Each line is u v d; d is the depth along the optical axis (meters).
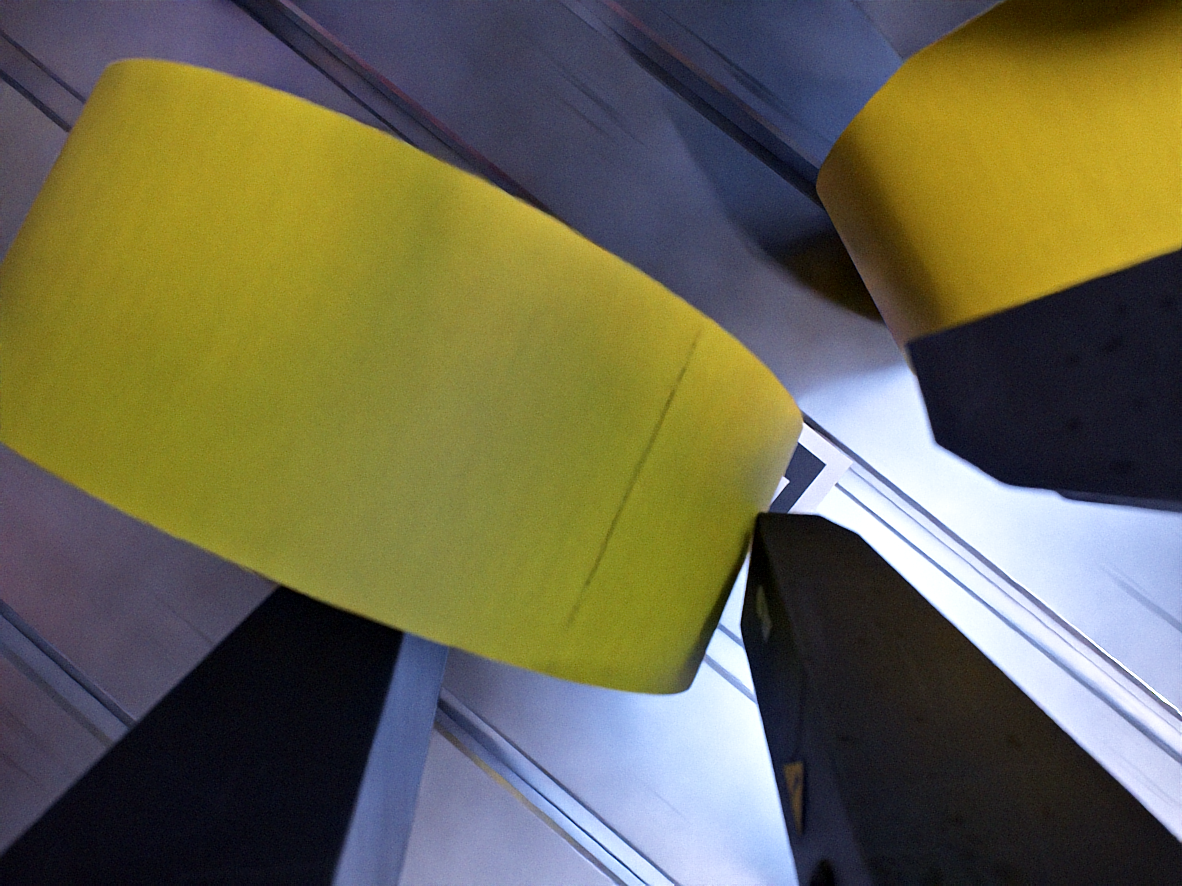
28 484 0.213
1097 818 0.077
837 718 0.087
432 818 0.205
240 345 0.080
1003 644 0.208
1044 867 0.073
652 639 0.102
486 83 0.222
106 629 0.210
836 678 0.092
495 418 0.084
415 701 0.104
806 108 0.221
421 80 0.222
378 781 0.086
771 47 0.223
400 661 0.095
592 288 0.087
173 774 0.080
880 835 0.075
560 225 0.085
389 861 0.091
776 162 0.232
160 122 0.088
